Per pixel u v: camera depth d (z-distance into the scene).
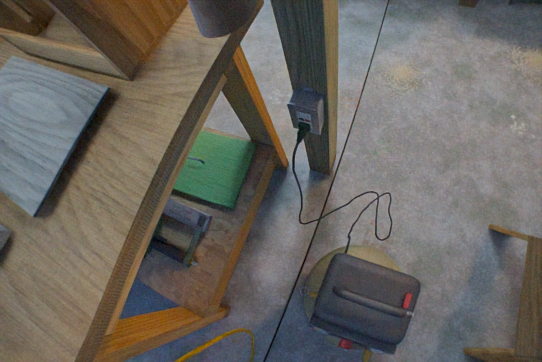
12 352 0.306
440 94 1.161
